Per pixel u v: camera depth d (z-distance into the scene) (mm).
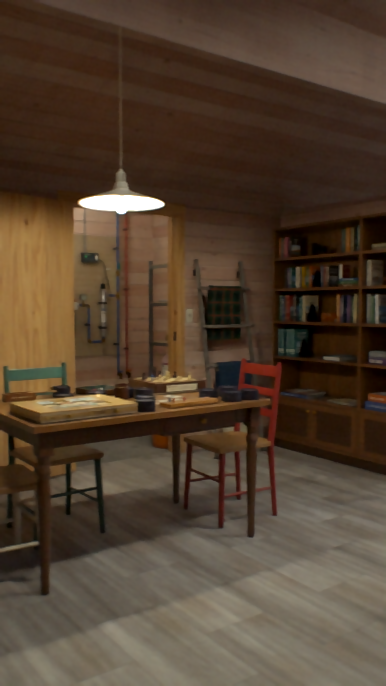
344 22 4094
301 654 2227
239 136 4839
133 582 2807
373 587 2758
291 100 4634
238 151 5001
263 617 2492
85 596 2671
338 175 5762
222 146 4884
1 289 4139
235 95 4413
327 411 5007
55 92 3916
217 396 3303
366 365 4682
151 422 2952
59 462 3216
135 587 2757
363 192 6181
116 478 4502
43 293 4382
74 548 3200
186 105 4359
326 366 5416
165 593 2699
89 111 4144
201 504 3913
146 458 5095
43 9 2987
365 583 2798
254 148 5027
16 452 3380
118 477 4529
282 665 2159
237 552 3150
